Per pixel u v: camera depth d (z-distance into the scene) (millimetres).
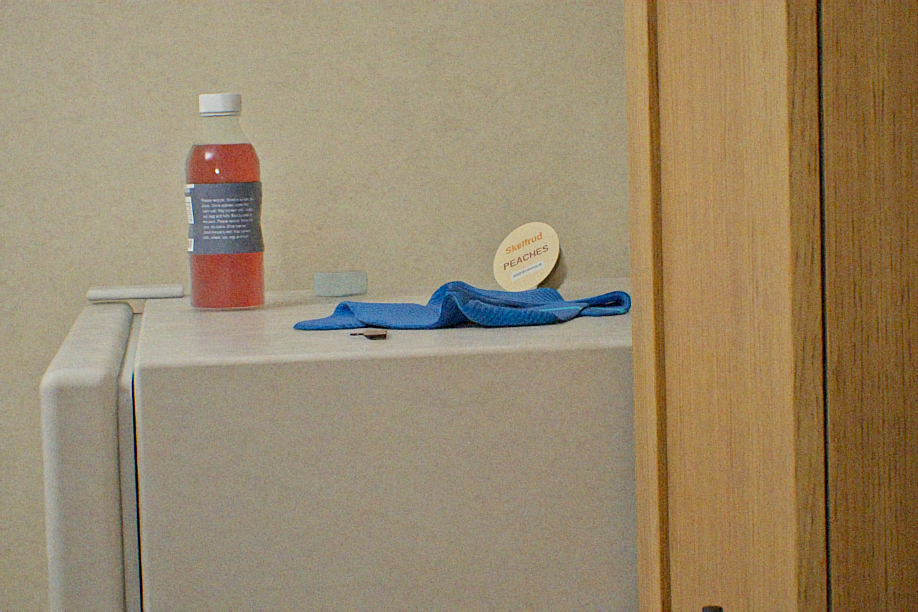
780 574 1166
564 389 1543
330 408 1520
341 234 2332
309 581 1527
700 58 1327
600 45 2357
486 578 1545
